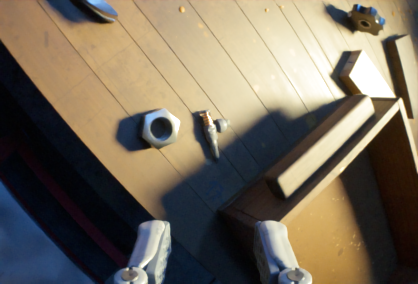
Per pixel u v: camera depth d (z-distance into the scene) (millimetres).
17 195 415
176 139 311
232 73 327
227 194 343
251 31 329
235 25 321
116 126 284
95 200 1130
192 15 299
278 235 139
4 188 376
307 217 385
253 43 332
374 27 368
